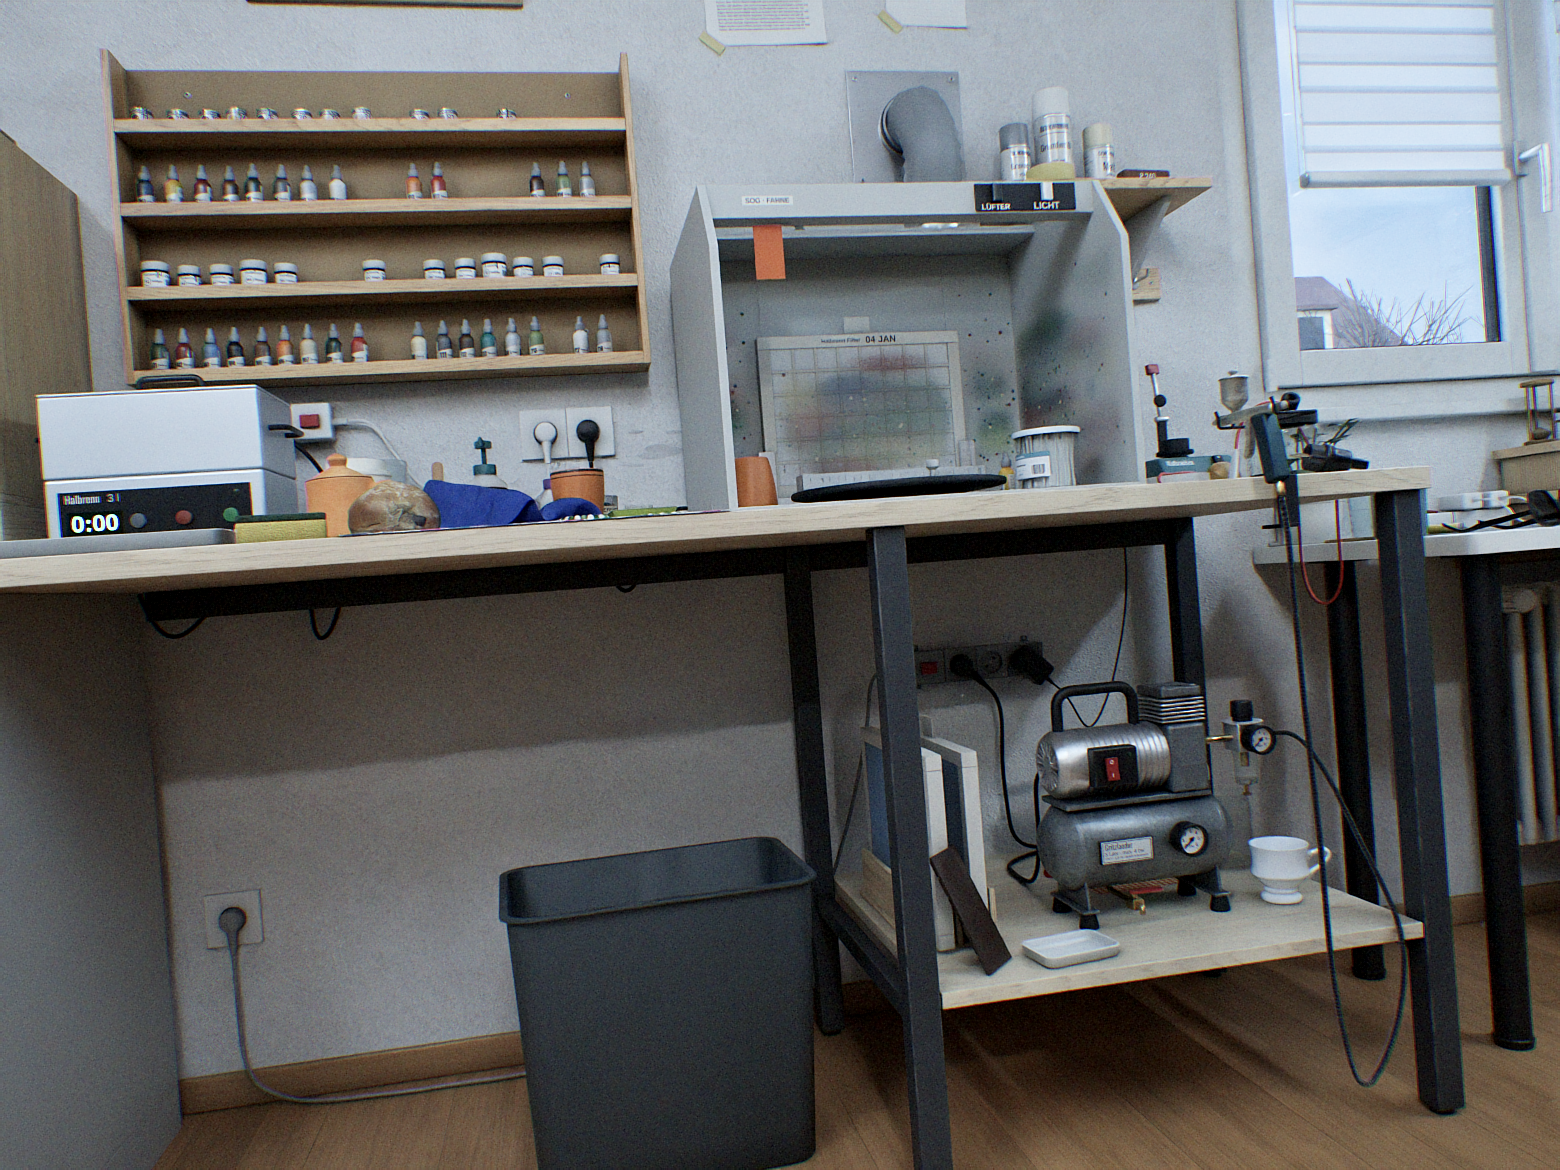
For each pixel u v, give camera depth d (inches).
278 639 72.41
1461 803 87.82
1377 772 86.52
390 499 50.81
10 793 51.55
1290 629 85.28
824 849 75.30
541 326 75.23
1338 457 59.46
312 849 72.70
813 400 72.47
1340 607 77.74
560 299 75.46
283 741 72.42
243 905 71.56
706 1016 57.81
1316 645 85.66
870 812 71.82
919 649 80.06
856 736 79.19
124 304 68.00
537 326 73.24
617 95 76.22
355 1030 73.10
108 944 60.75
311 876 72.68
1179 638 80.38
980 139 81.11
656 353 76.86
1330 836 85.77
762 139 78.27
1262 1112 60.94
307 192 71.03
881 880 67.35
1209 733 84.03
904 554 53.93
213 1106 71.10
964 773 59.76
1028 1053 70.42
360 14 73.55
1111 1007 76.54
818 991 75.52
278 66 72.63
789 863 63.92
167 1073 67.59
